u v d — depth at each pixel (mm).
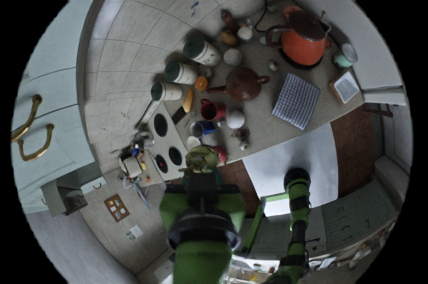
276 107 347
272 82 382
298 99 302
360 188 527
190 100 577
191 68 482
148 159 1106
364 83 118
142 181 1485
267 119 440
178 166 852
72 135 124
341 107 246
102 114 483
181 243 71
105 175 1816
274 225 1179
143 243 1726
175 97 610
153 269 1302
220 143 593
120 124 733
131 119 783
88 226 974
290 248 179
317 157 447
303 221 255
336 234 421
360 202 407
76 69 51
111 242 1187
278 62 339
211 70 465
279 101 334
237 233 77
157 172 1075
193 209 94
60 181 176
